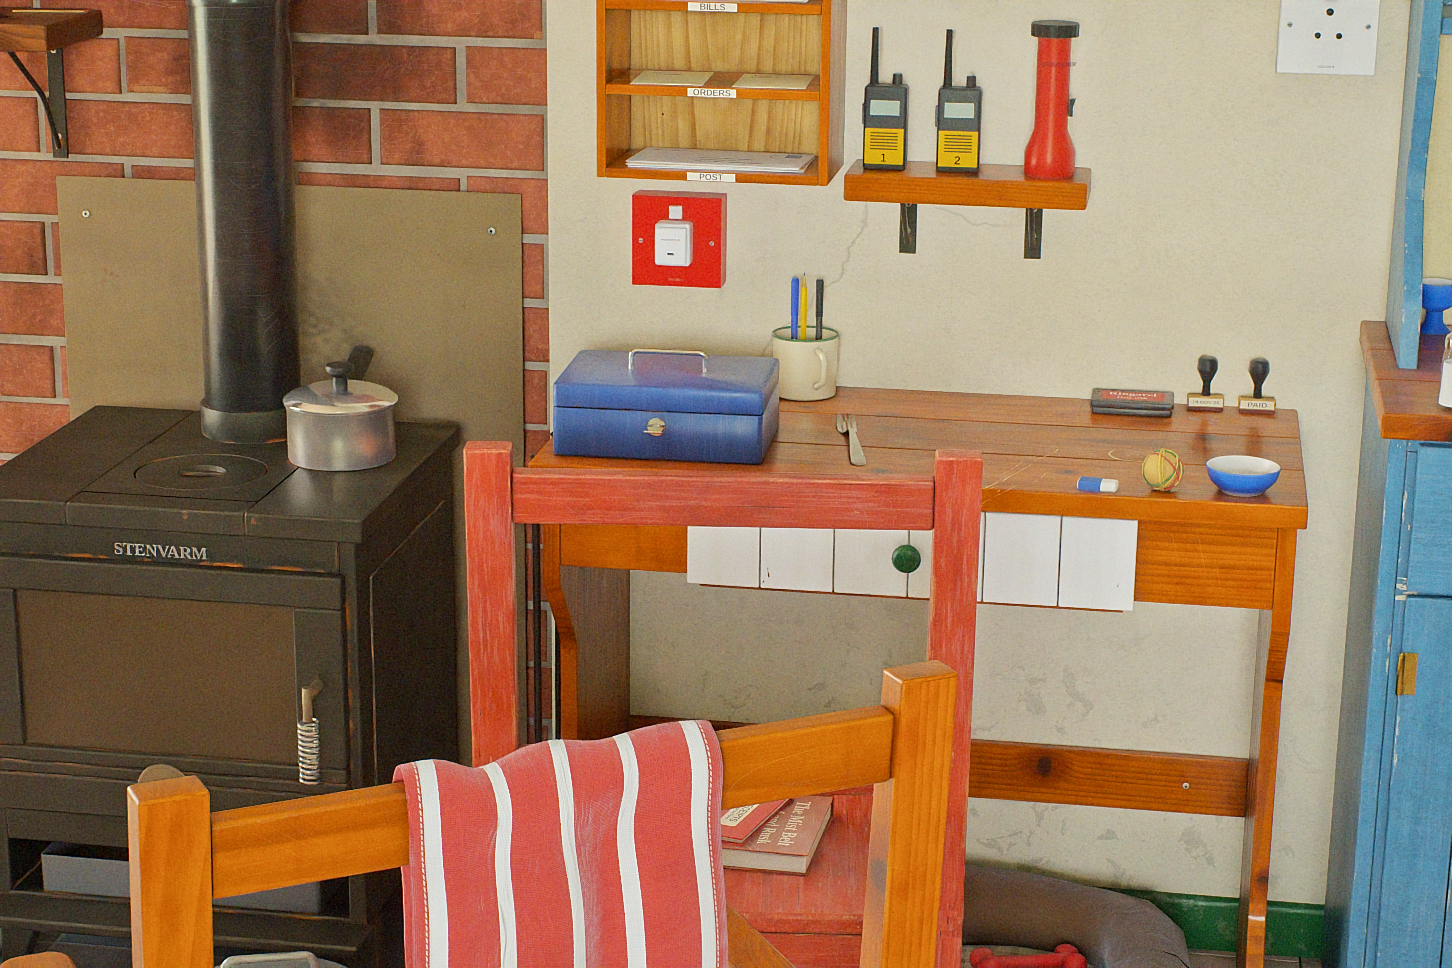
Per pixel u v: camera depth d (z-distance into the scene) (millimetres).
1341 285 3476
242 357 3493
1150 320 3529
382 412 3408
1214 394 3517
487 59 3580
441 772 1725
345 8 3593
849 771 1859
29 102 3703
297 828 1691
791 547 3230
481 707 2703
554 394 3253
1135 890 3748
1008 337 3567
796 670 3745
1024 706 3704
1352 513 3555
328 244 3660
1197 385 3542
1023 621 3671
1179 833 3717
